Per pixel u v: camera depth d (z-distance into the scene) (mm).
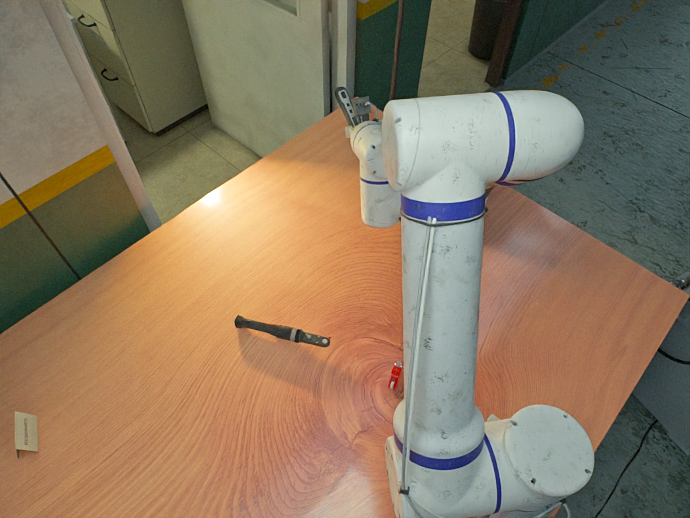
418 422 807
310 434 1163
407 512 829
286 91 2203
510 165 633
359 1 1714
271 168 1677
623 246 2428
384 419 1185
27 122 1093
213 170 2710
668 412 1848
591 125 2962
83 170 1270
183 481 1099
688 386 1716
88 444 1143
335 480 1104
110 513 1059
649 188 2661
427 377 759
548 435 872
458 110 612
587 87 3184
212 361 1268
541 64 3328
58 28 1056
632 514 1728
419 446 799
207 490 1089
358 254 1470
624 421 1922
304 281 1413
